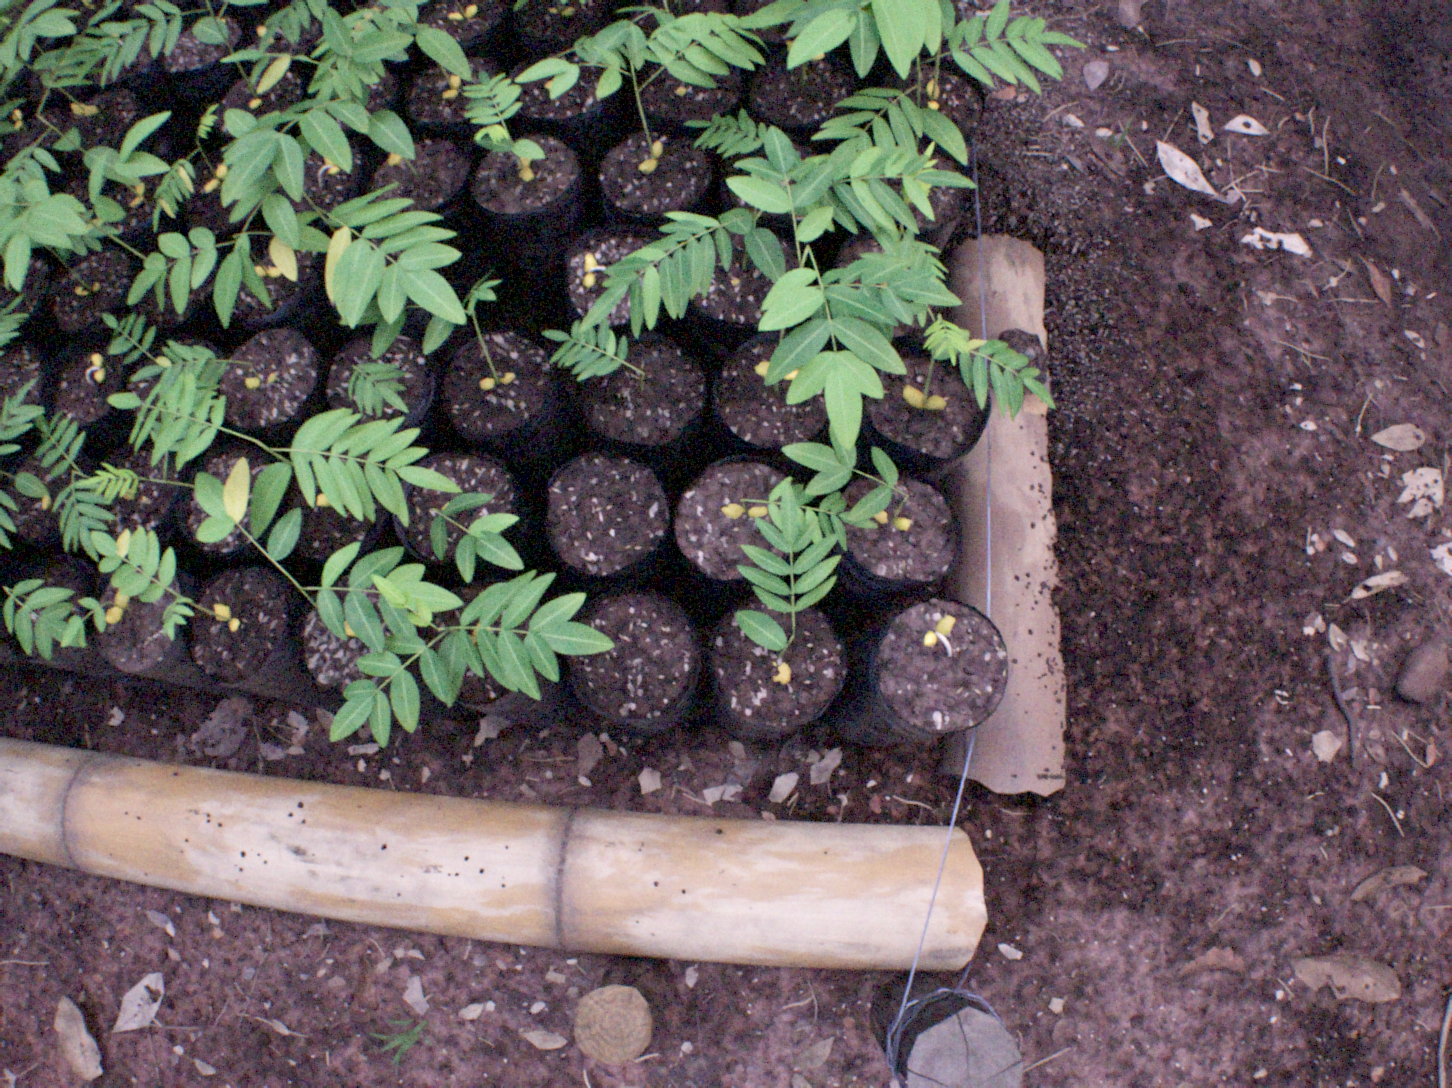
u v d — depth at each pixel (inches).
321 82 22.79
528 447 25.56
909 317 19.09
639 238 26.45
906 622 23.02
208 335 26.92
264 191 20.75
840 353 18.71
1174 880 27.92
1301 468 31.30
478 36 27.85
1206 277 33.30
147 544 20.43
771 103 27.32
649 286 20.74
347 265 20.85
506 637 18.86
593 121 27.48
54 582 24.24
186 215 26.89
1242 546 30.43
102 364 25.94
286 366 25.01
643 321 25.62
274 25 24.99
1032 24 21.57
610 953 26.66
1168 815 27.78
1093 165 34.42
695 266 20.95
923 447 24.65
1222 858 28.21
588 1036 22.90
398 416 24.91
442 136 26.93
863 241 26.09
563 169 26.71
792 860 25.84
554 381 25.07
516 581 19.62
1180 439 29.96
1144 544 29.59
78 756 27.59
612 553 23.88
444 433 26.78
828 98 27.17
